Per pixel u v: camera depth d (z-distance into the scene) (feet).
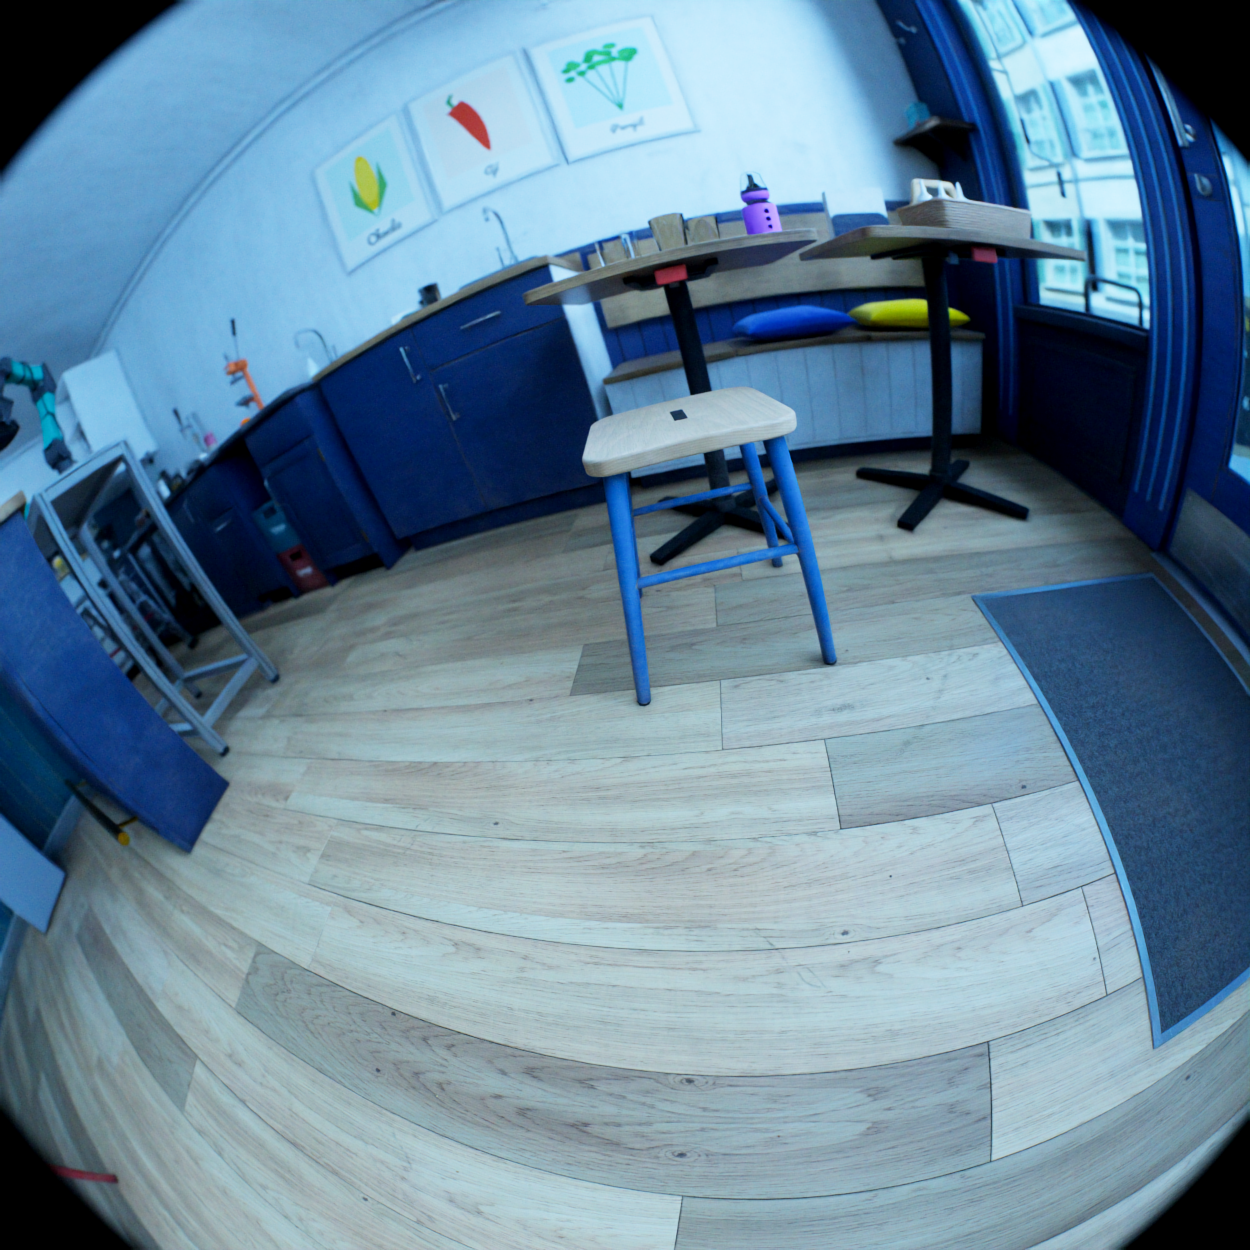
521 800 2.441
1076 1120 0.429
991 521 3.188
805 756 2.170
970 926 1.274
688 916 1.724
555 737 2.751
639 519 4.872
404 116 3.036
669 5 1.802
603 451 2.011
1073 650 1.980
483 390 4.539
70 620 1.833
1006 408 4.132
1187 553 1.819
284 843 2.558
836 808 1.903
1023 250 1.586
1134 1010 0.610
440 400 4.653
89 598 2.276
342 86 2.367
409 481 5.388
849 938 1.443
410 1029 1.491
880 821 1.777
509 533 5.676
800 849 1.811
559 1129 1.089
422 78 2.585
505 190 4.048
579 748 2.632
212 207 3.330
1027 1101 0.625
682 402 2.495
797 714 2.383
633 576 2.315
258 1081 1.172
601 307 5.175
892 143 2.860
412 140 3.357
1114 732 1.514
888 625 2.672
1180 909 0.743
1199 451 1.414
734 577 3.545
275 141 2.793
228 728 4.101
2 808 2.071
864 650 2.580
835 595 3.042
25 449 4.412
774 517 2.740
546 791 2.449
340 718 3.561
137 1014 1.331
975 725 1.941
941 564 2.962
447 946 1.825
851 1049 1.104
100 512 6.401
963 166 2.458
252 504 5.848
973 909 1.318
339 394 4.581
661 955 1.617
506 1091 1.238
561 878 2.013
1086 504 2.969
